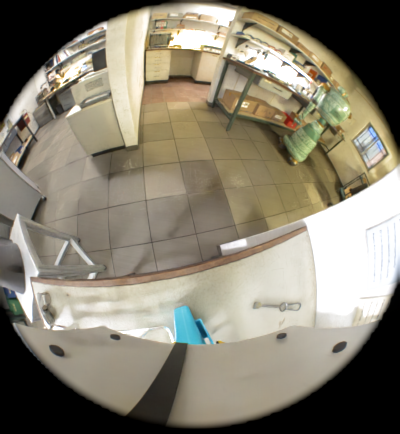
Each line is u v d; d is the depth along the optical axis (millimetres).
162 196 1060
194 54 1399
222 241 1030
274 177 1357
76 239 767
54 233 516
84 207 911
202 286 196
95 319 141
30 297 135
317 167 1771
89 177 996
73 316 127
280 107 1621
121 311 159
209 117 1510
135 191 1034
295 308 201
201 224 1044
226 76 1112
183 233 1000
